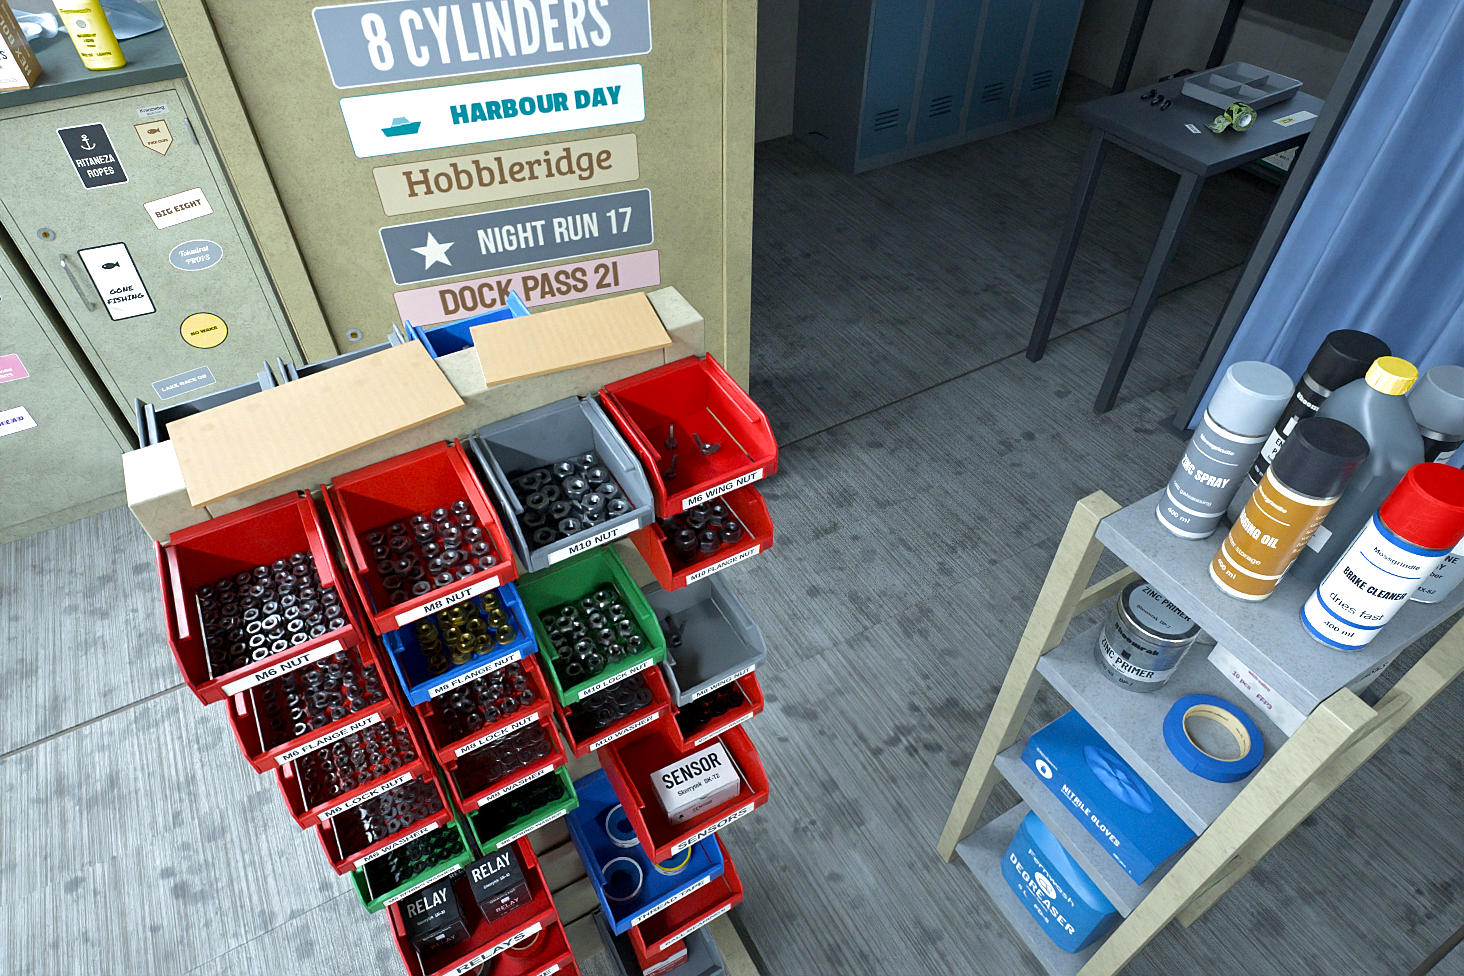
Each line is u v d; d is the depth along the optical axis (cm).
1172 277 324.3
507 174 165.1
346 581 63.4
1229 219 355.2
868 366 286.6
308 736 62.2
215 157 201.6
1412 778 184.3
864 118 368.4
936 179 381.6
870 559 227.8
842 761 187.6
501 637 71.0
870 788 183.3
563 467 72.3
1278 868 171.2
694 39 158.9
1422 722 193.6
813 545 231.4
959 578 223.2
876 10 339.0
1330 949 160.8
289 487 63.4
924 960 159.8
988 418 267.7
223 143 145.2
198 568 62.1
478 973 101.5
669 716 92.1
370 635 65.7
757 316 307.3
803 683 201.4
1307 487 81.6
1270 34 378.4
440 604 60.6
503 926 94.3
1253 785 95.5
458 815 84.7
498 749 84.2
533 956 103.9
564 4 148.5
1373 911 165.5
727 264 191.3
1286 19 370.8
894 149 387.4
